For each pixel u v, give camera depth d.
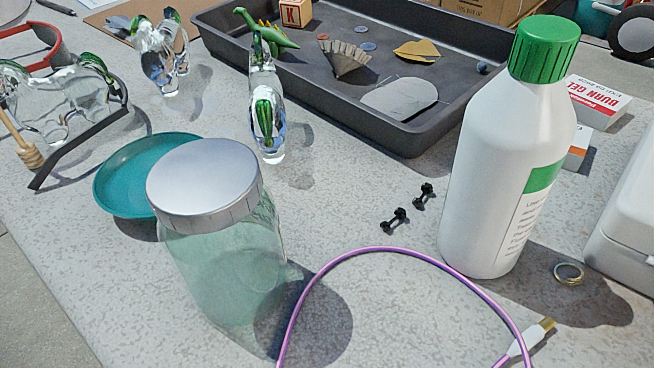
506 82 0.253
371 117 0.456
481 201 0.294
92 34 0.717
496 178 0.275
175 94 0.576
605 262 0.342
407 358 0.313
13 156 0.499
